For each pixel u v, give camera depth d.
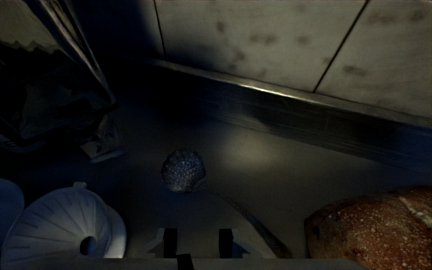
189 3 0.244
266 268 0.132
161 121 0.367
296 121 0.308
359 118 0.269
